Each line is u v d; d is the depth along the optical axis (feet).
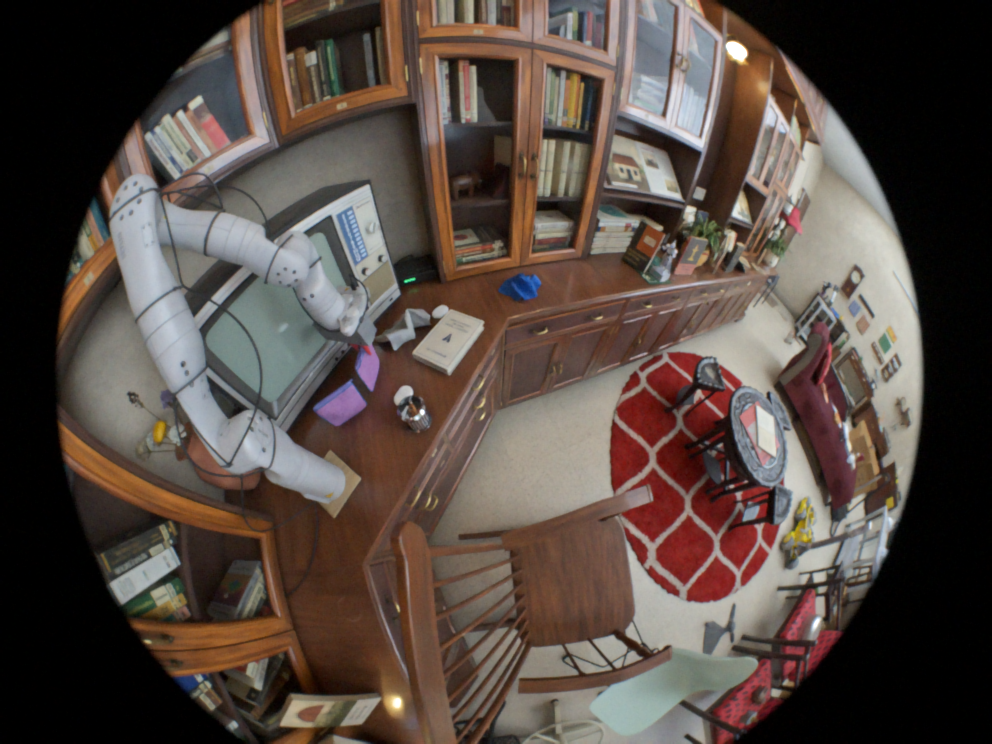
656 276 3.220
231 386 1.192
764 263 4.841
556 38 0.837
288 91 0.676
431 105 1.332
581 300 2.865
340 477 1.651
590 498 4.092
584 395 5.276
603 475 4.314
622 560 2.371
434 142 1.648
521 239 2.880
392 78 0.998
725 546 3.075
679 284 3.238
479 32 0.764
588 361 4.561
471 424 3.295
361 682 0.791
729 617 2.061
